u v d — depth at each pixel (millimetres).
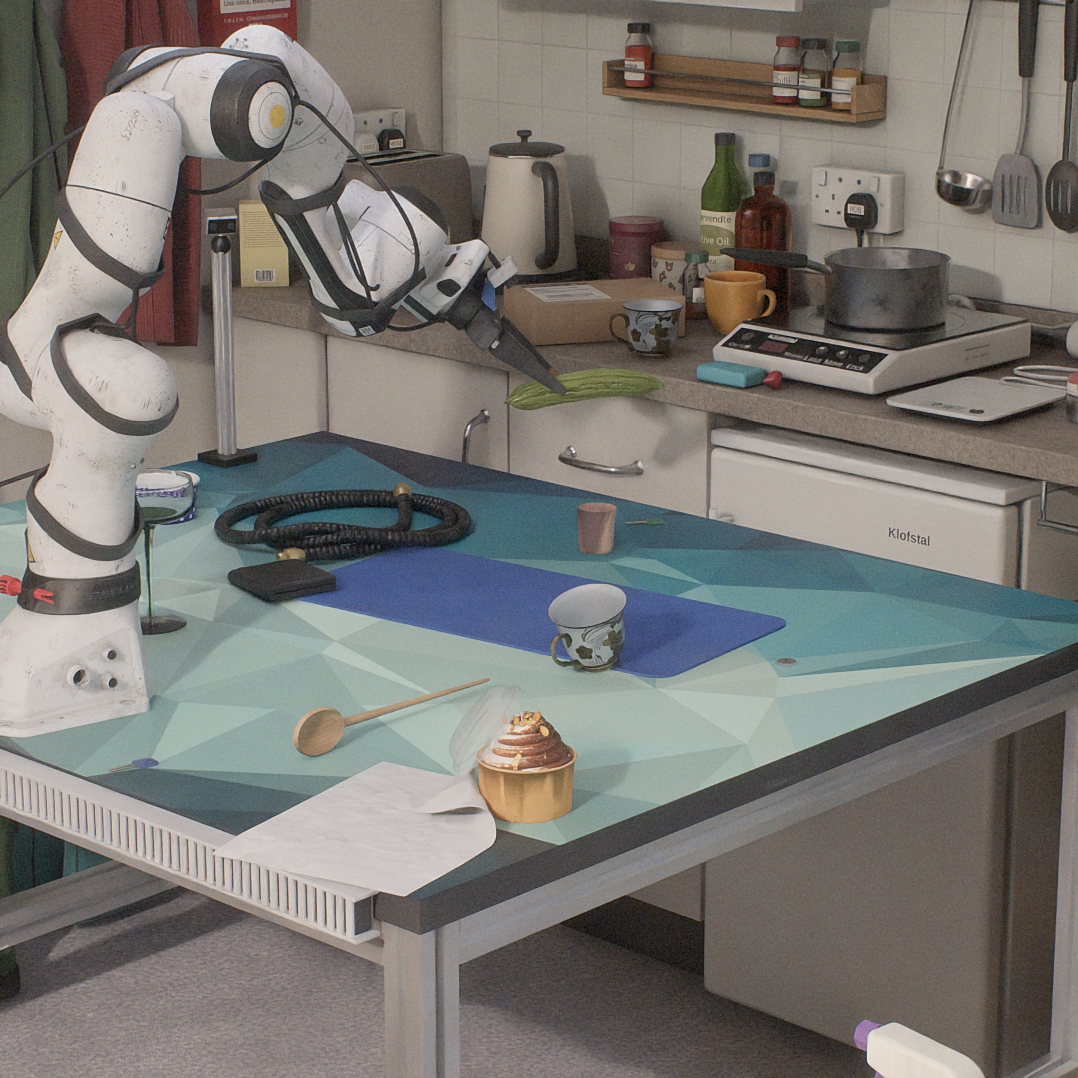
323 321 4489
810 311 4134
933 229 4317
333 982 4303
